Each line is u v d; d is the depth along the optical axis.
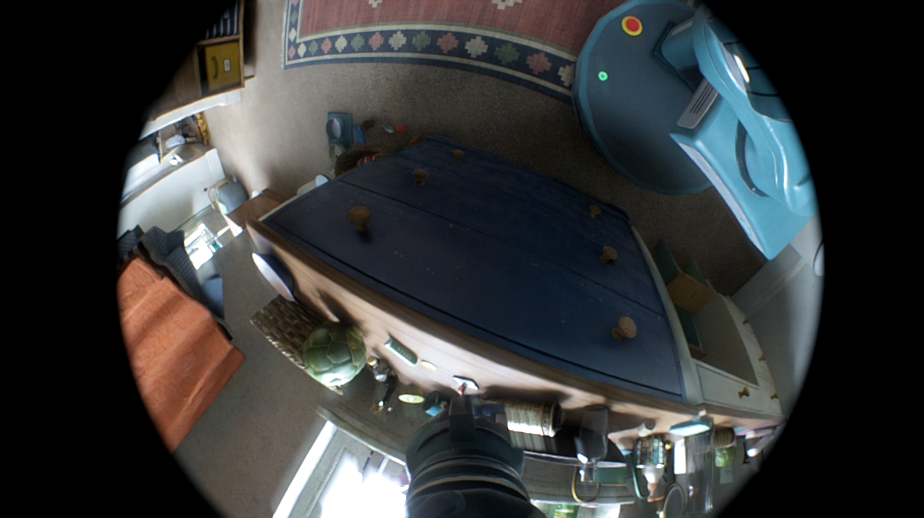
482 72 0.571
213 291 0.320
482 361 0.220
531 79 0.542
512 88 0.587
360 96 0.738
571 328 0.281
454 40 0.509
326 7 0.421
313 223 0.305
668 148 0.355
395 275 0.277
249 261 0.673
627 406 0.203
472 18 0.439
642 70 0.271
